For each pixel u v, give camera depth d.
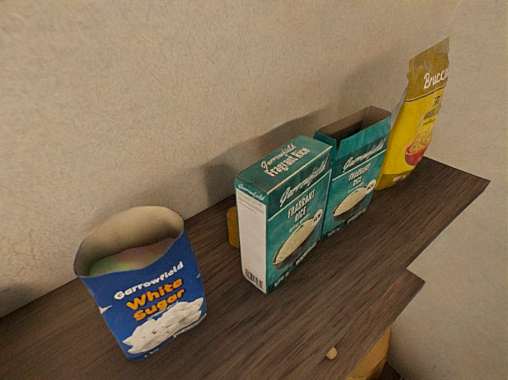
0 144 0.283
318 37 0.480
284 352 0.317
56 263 0.373
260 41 0.410
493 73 0.728
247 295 0.369
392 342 1.428
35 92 0.279
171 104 0.368
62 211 0.345
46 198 0.328
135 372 0.308
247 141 0.487
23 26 0.259
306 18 0.445
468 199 0.501
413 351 1.345
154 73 0.337
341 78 0.575
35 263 0.357
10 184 0.302
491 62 0.723
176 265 0.266
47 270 0.370
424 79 0.422
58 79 0.284
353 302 0.360
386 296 0.709
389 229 0.451
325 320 0.343
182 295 0.292
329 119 0.617
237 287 0.378
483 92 0.751
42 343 0.337
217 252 0.422
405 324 1.306
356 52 0.566
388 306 0.690
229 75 0.403
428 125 0.480
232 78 0.409
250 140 0.491
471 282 0.989
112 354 0.322
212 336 0.332
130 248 0.303
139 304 0.265
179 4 0.321
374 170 0.419
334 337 0.329
